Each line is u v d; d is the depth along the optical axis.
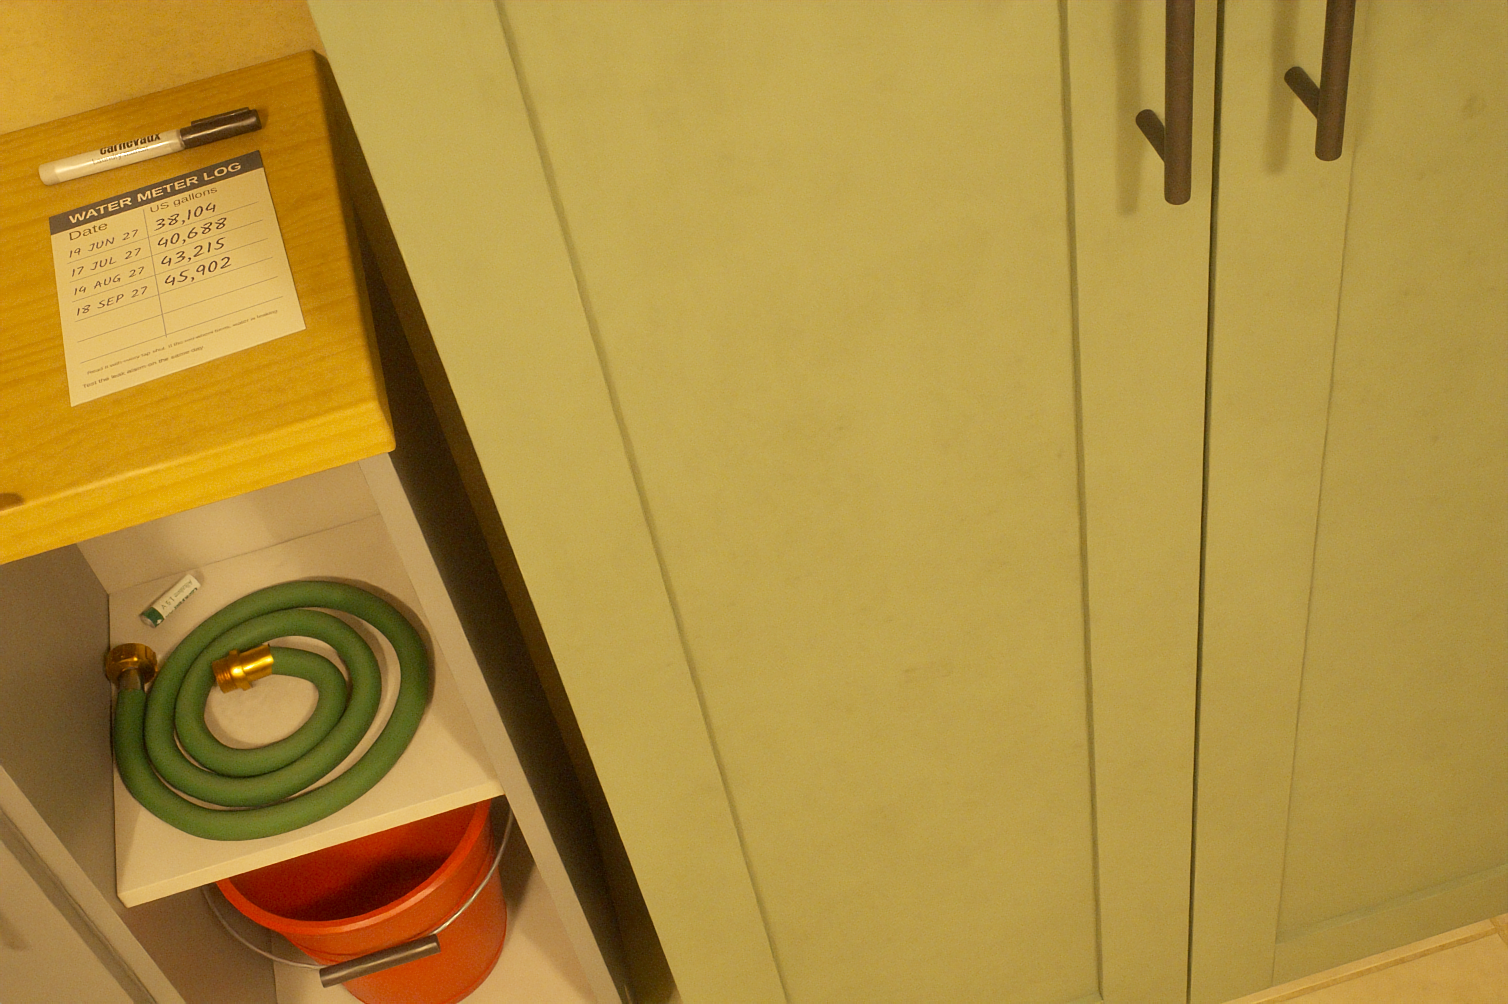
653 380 0.927
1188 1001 1.534
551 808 1.428
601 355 0.908
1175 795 1.301
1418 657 1.272
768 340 0.928
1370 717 1.309
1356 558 1.176
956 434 1.008
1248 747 1.282
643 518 0.981
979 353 0.970
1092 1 0.826
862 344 0.945
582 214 0.848
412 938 1.480
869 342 0.946
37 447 0.997
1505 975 1.609
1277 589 1.164
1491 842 1.482
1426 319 1.037
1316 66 0.883
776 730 1.150
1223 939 1.466
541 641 1.685
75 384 1.025
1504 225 1.001
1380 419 1.087
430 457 1.309
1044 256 0.935
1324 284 0.986
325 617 1.422
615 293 0.884
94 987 1.312
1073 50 0.842
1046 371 0.992
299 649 1.407
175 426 0.991
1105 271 0.941
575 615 1.020
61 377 1.033
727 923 1.272
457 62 0.770
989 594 1.110
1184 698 1.221
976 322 0.954
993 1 0.823
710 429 0.960
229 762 1.342
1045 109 0.871
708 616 1.061
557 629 1.024
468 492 1.537
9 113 1.207
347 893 1.668
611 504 0.968
